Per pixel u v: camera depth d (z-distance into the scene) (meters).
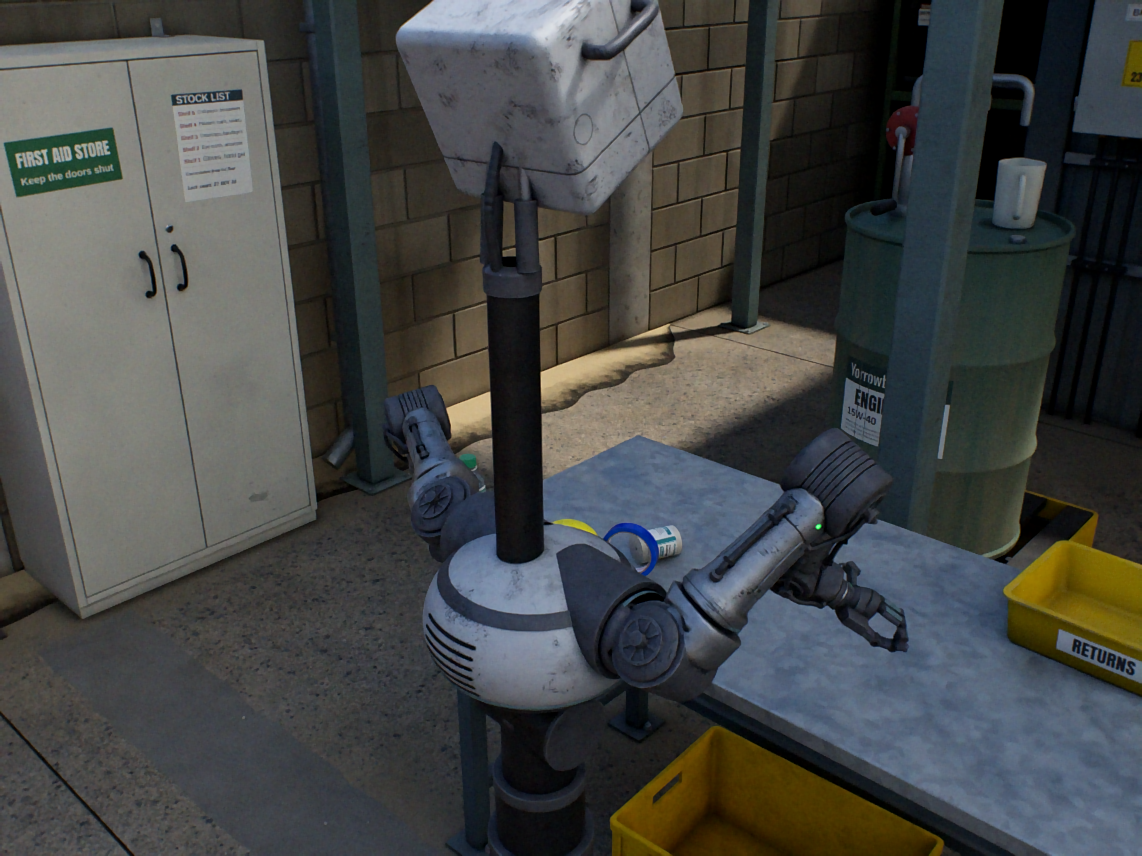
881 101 6.414
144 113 2.771
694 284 5.495
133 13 3.079
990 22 1.951
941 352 2.198
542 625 1.101
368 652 2.883
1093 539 3.405
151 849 2.251
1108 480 3.786
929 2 5.802
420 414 1.481
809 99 5.824
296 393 3.360
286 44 3.458
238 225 3.055
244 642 2.929
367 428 3.694
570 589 1.120
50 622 3.025
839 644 1.644
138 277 2.878
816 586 1.251
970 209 2.111
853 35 5.981
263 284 3.167
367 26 3.660
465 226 4.235
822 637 1.661
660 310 5.340
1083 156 3.984
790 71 5.616
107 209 2.768
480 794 2.184
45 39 2.926
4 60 2.497
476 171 1.031
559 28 0.883
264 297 3.182
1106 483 3.765
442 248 4.180
